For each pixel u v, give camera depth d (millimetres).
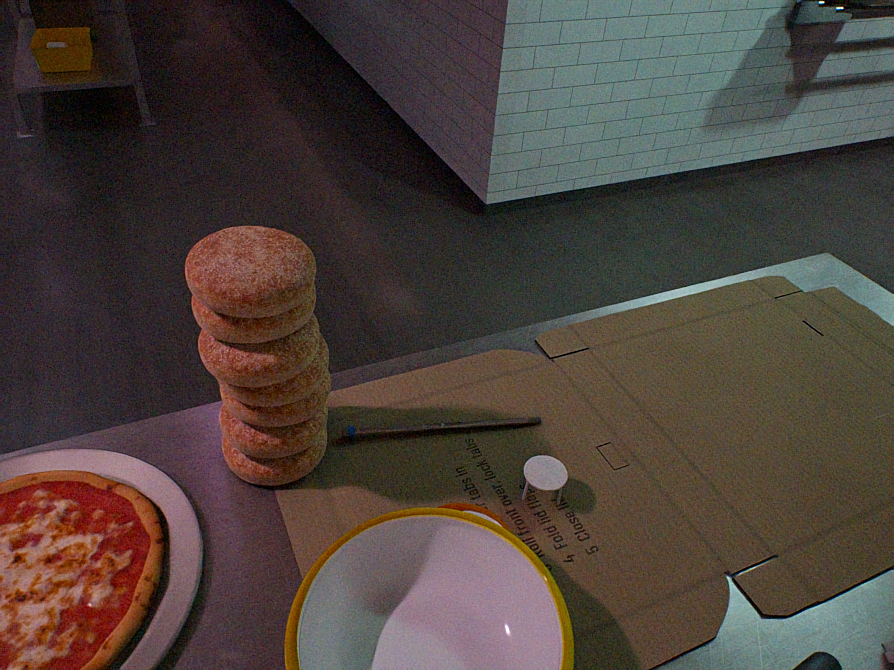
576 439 763
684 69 2840
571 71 2615
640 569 639
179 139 3309
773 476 738
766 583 636
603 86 2721
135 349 2108
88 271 2413
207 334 602
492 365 852
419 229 2782
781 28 2924
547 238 2788
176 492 667
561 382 836
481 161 2790
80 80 3218
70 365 2035
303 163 3188
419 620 576
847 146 3651
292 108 3704
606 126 2853
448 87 2921
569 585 622
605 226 2896
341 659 544
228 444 691
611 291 2517
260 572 616
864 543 677
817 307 997
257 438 649
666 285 2571
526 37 2447
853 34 3129
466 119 2830
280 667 552
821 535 682
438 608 586
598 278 2580
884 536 686
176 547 625
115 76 3287
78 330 2162
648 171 3119
